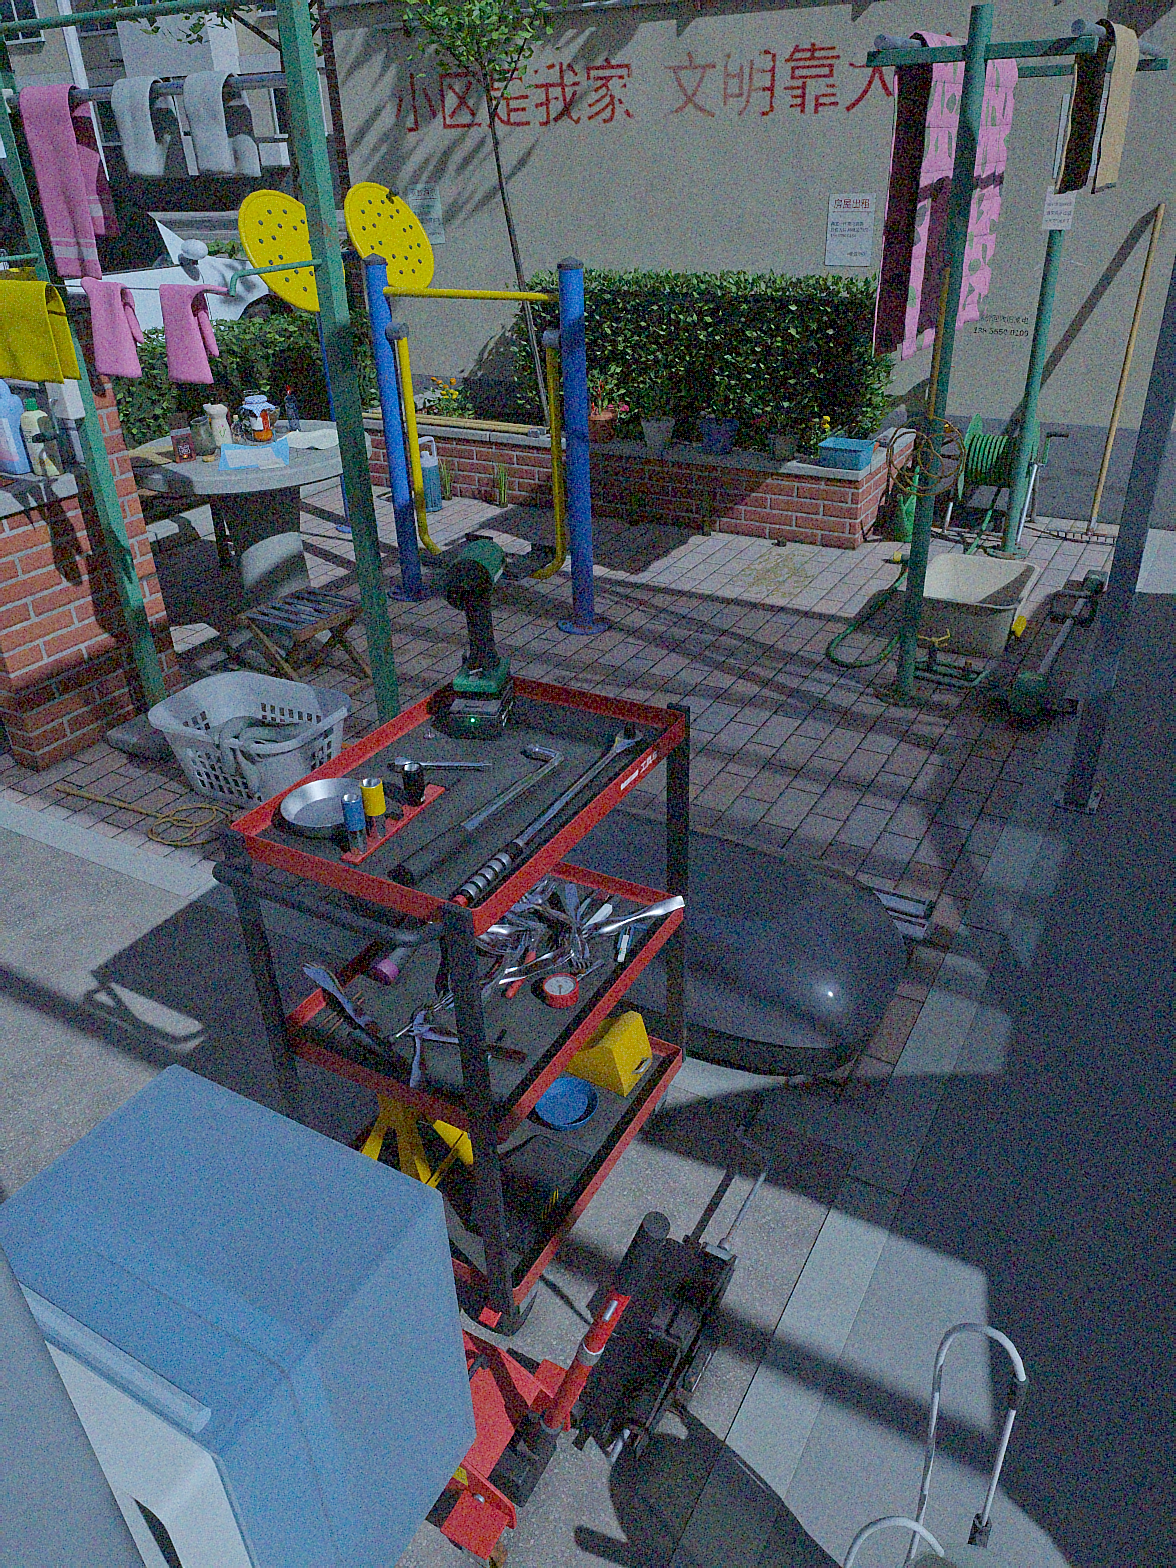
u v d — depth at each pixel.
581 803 1.501
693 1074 2.147
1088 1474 1.492
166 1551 0.295
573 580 4.043
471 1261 1.659
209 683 3.236
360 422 2.543
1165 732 3.276
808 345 4.965
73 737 3.363
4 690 3.190
